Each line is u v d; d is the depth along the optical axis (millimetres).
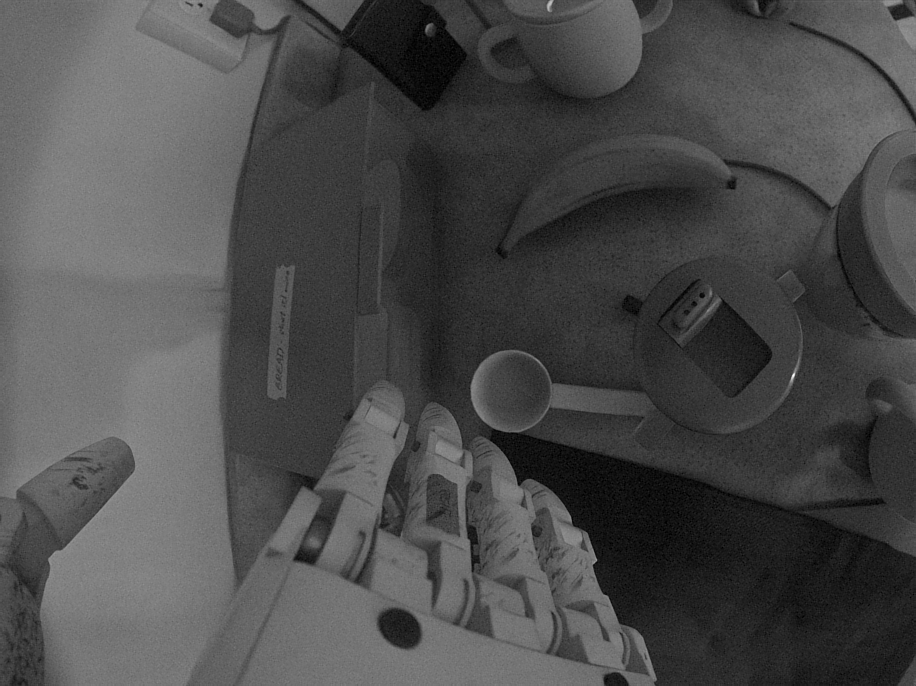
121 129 252
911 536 125
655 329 149
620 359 251
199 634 276
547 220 261
